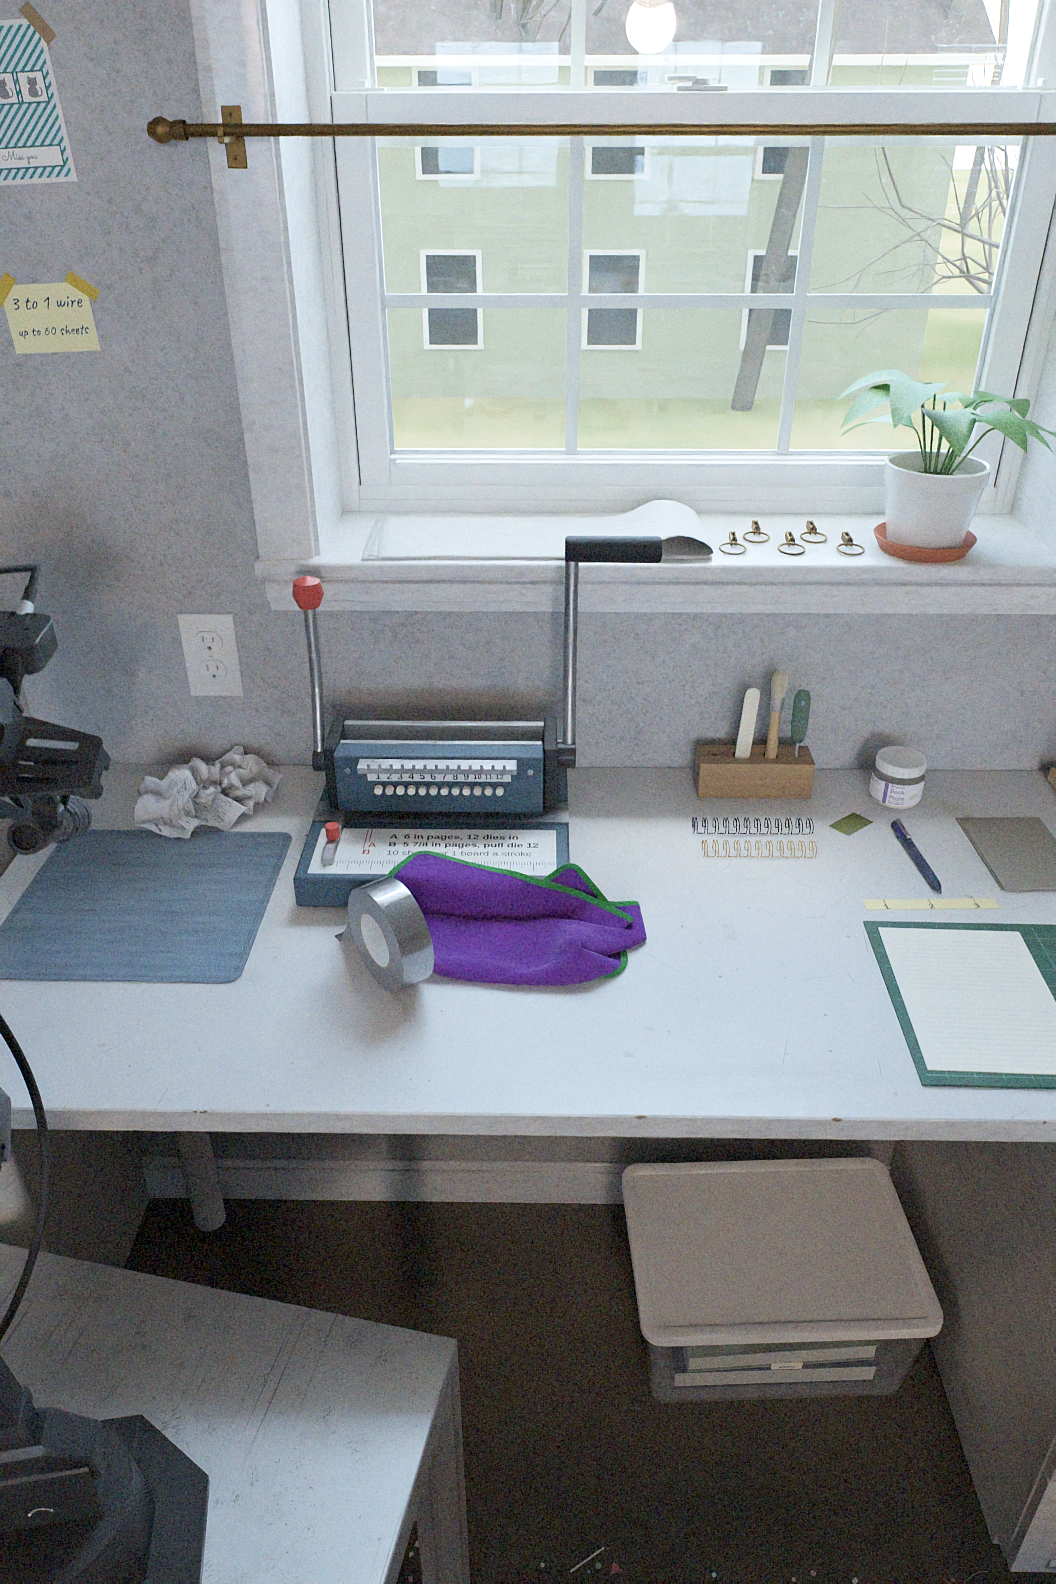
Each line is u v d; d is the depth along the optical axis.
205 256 1.204
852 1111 0.988
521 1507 1.519
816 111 1.289
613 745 1.499
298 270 1.237
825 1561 1.462
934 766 1.507
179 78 1.122
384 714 1.481
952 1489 1.538
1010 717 1.468
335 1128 0.997
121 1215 1.822
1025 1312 1.361
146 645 1.436
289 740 1.503
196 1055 1.048
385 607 1.399
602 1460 1.572
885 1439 1.597
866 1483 1.545
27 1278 0.753
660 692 1.458
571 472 1.504
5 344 1.253
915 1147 1.765
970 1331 1.534
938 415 1.255
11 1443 0.738
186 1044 1.061
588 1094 1.006
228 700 1.474
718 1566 1.457
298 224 1.235
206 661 1.439
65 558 1.379
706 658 1.432
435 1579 1.169
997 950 1.173
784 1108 0.991
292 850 1.342
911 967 1.149
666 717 1.476
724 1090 1.010
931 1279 1.688
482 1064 1.038
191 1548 0.856
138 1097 1.003
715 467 1.497
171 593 1.400
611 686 1.455
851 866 1.312
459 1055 1.048
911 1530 1.494
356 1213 1.928
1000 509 1.510
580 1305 1.778
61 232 1.194
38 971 1.147
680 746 1.498
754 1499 1.528
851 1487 1.541
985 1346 1.482
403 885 1.094
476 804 1.315
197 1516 0.876
